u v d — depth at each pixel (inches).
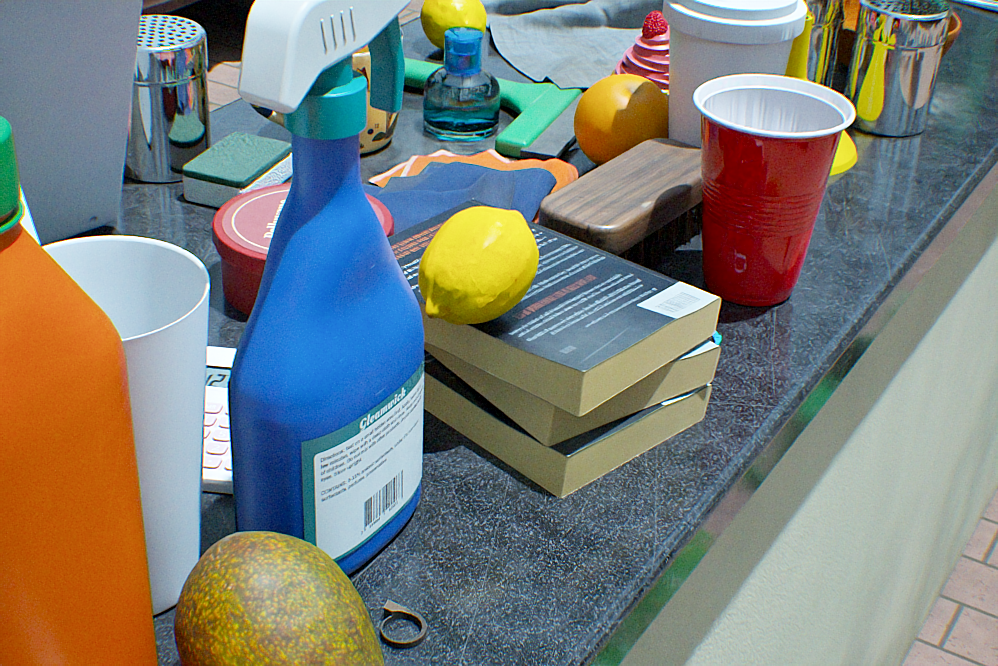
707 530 28.61
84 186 35.39
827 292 35.89
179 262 23.93
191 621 21.56
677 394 29.84
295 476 24.00
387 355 24.56
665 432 30.01
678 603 32.82
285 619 21.22
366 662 21.80
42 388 17.47
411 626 24.99
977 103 47.35
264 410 23.42
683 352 29.39
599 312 29.16
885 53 43.31
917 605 69.00
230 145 39.48
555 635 24.97
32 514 17.97
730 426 30.67
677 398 29.91
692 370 29.79
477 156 41.28
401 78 23.82
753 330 34.14
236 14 147.64
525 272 28.00
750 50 37.05
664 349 28.80
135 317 24.75
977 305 56.74
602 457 28.71
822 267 37.01
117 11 32.43
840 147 42.31
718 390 31.85
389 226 34.14
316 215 22.97
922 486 58.81
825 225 39.09
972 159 43.39
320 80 22.02
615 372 27.74
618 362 27.69
